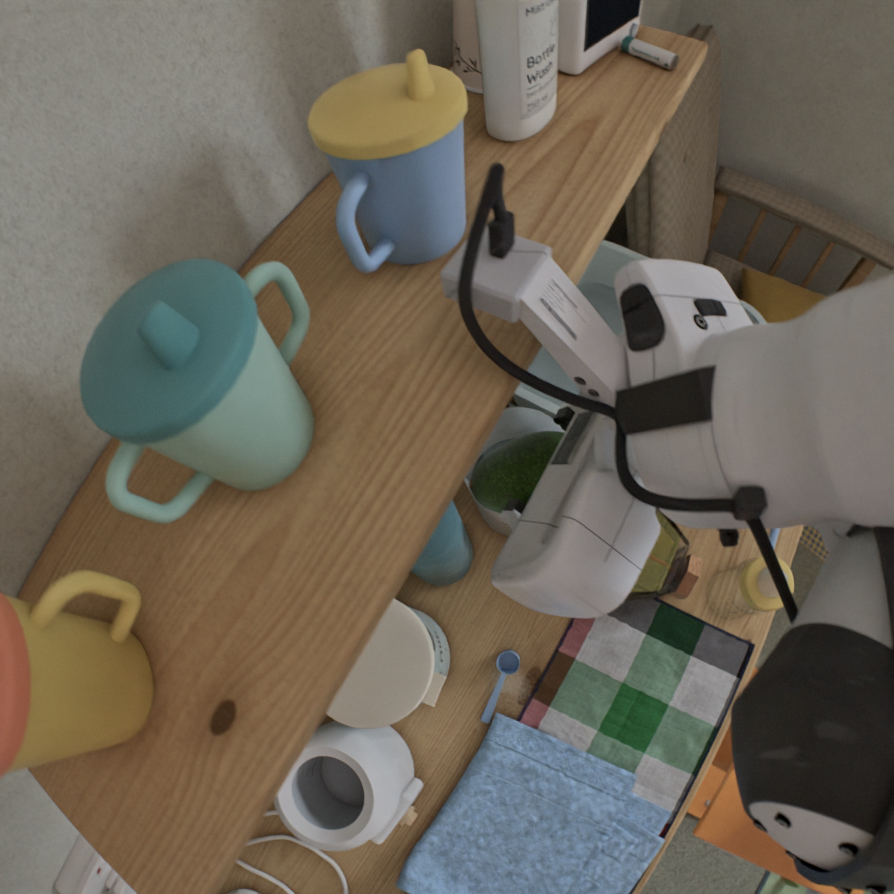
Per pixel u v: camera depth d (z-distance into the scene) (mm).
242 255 279
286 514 217
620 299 221
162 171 203
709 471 180
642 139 292
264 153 253
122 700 166
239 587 206
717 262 1314
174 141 200
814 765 106
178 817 167
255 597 203
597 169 283
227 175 239
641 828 481
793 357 147
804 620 153
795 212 1106
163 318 130
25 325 175
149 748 180
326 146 190
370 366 241
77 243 182
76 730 140
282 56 225
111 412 142
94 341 155
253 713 184
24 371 183
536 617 602
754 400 161
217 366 145
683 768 509
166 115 188
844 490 134
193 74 188
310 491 220
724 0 845
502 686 574
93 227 185
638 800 497
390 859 499
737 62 964
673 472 197
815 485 145
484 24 226
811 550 1376
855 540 160
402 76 192
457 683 580
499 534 647
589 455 281
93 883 302
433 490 214
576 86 323
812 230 1109
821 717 110
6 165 136
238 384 157
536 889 459
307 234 283
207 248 253
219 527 217
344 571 205
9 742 107
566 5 277
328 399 237
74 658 147
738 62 962
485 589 621
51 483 218
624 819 488
